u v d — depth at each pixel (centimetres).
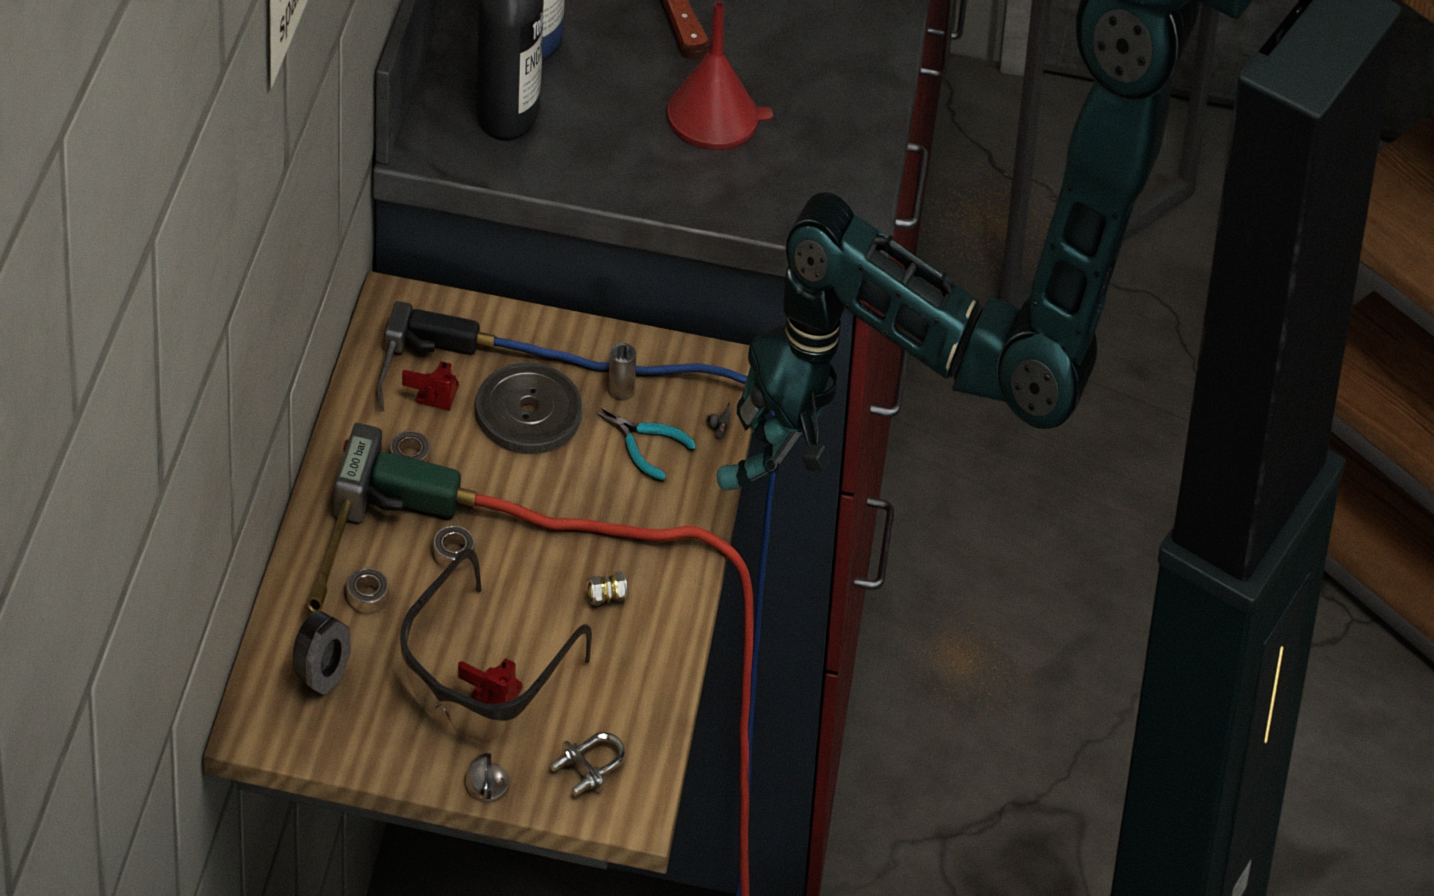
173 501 304.0
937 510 494.3
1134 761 330.2
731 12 407.5
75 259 262.8
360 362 370.9
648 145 386.2
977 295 532.3
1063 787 455.3
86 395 271.0
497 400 366.7
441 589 345.7
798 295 336.8
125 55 270.7
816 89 397.2
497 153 382.6
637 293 381.9
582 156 383.6
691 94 387.3
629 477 360.9
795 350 339.9
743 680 360.7
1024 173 515.0
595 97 392.2
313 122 346.0
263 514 343.0
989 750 459.2
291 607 341.8
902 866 442.3
